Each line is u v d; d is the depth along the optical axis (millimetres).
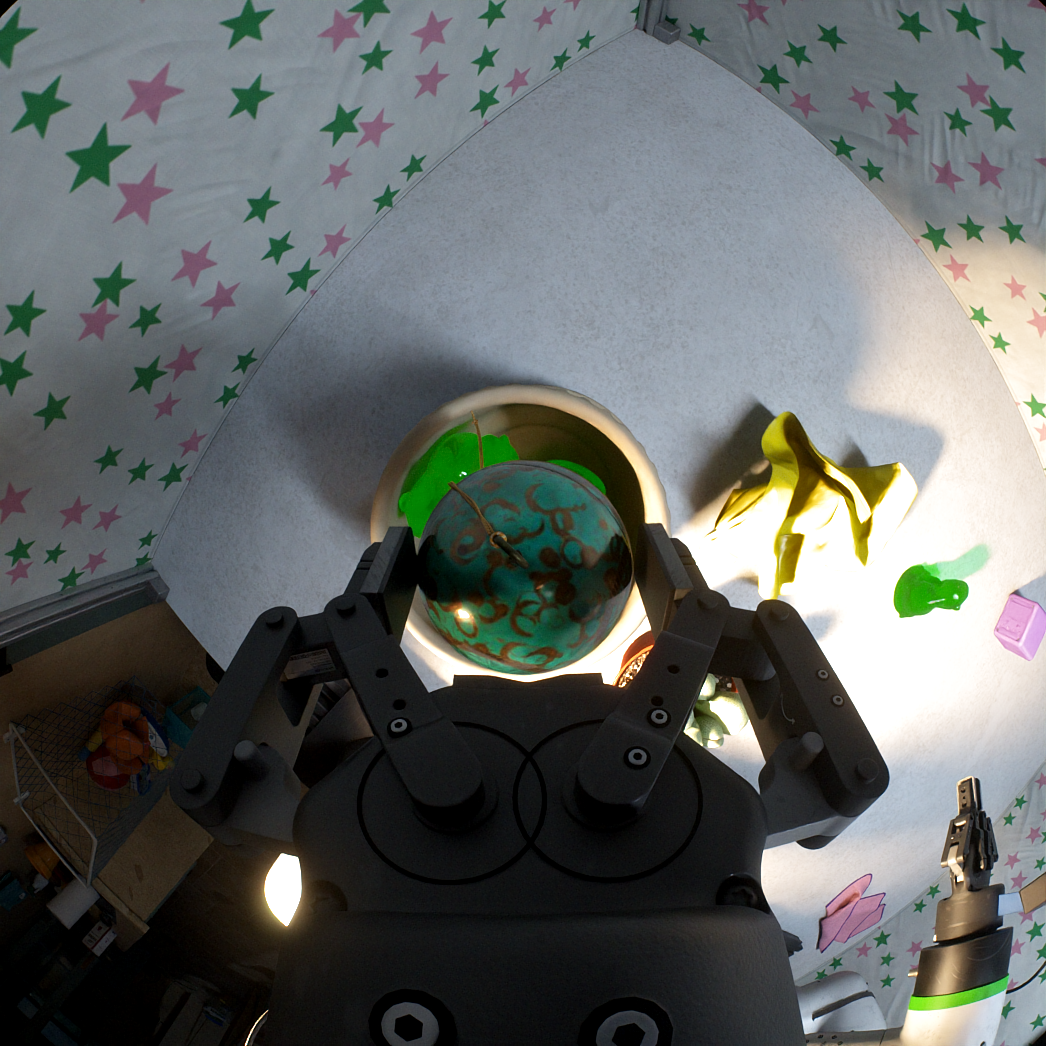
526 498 133
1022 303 300
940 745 510
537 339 476
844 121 336
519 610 126
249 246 337
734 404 470
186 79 142
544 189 448
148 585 534
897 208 389
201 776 61
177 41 108
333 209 389
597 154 436
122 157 153
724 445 478
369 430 504
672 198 439
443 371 489
